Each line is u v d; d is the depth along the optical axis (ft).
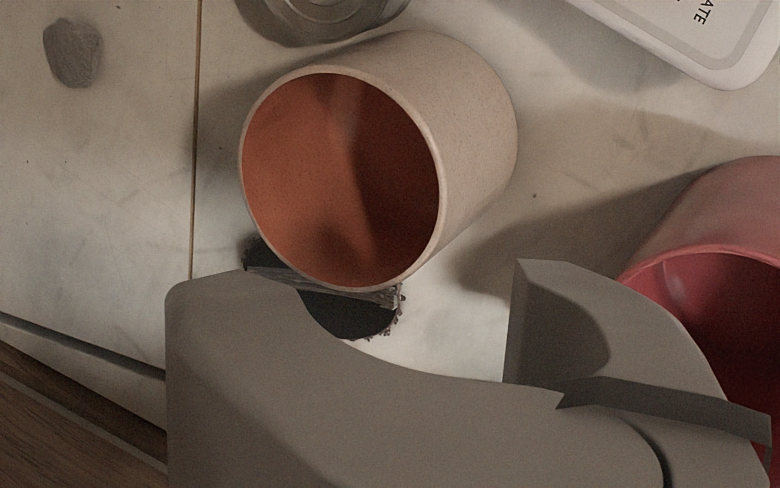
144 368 1.890
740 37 1.112
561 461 0.549
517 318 0.832
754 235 1.078
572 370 0.737
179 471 0.700
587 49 1.376
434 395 0.599
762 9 1.093
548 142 1.437
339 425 0.567
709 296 1.400
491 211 1.503
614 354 0.652
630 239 1.433
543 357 0.774
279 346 0.643
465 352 1.592
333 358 0.630
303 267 1.348
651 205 1.407
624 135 1.392
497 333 1.560
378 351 1.655
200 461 0.649
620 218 1.429
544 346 0.771
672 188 1.388
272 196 1.386
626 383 0.611
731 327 1.401
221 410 0.608
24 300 1.935
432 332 1.605
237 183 1.664
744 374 1.369
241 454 0.598
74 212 1.820
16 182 1.853
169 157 1.702
